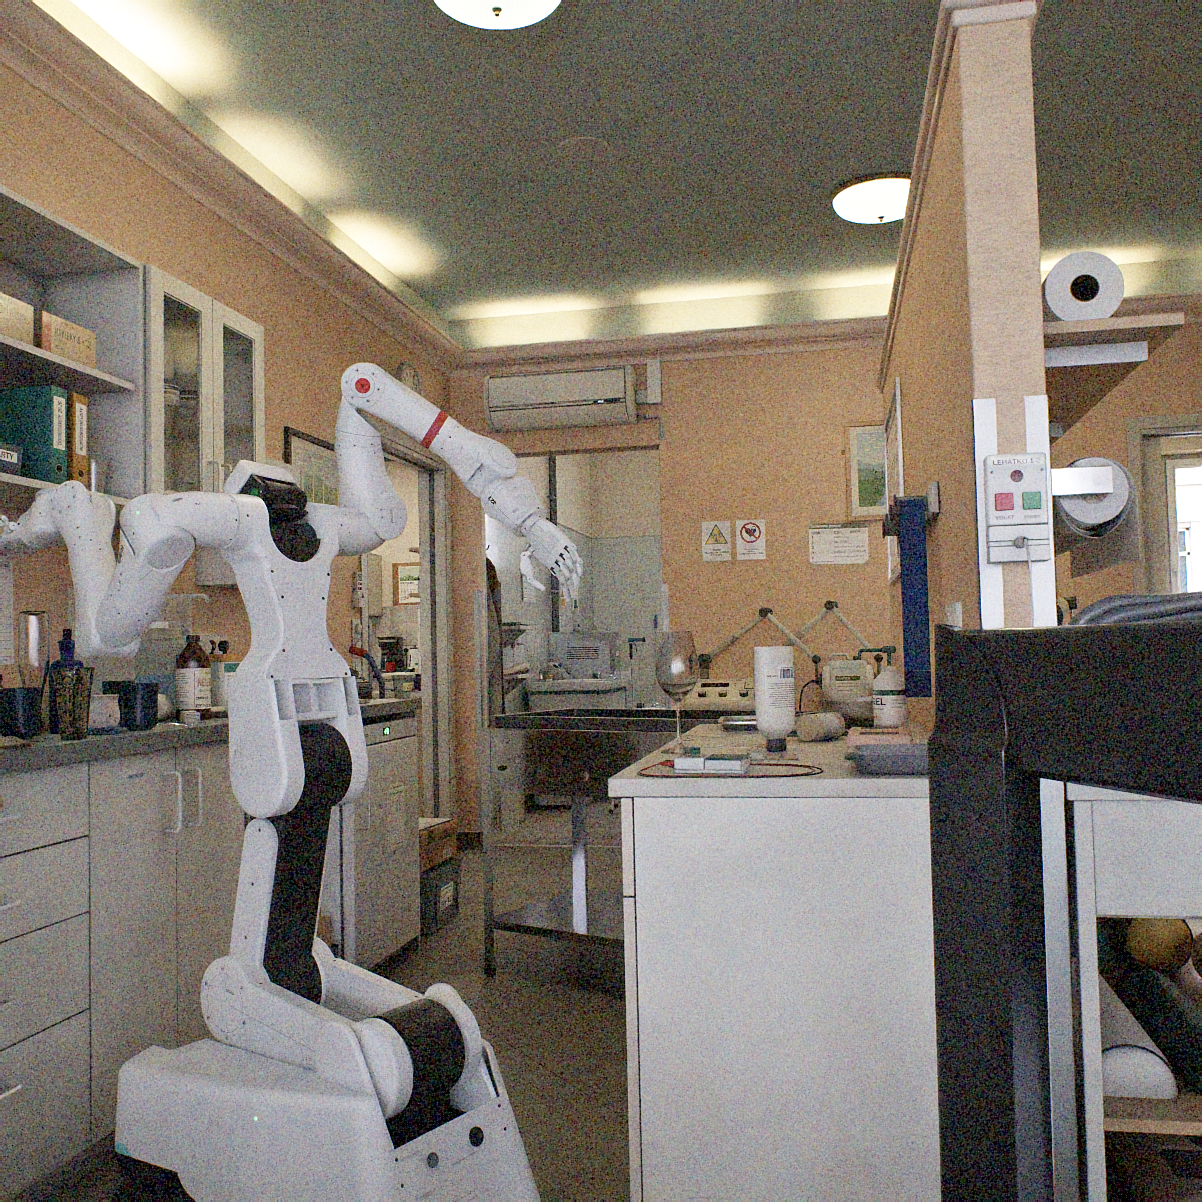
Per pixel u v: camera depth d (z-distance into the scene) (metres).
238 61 3.454
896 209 4.516
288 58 3.444
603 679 7.776
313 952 2.071
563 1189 2.170
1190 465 8.987
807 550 5.762
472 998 3.392
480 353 6.035
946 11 1.605
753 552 5.814
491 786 3.626
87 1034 2.179
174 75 3.527
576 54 3.462
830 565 5.735
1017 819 0.455
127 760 2.333
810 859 1.622
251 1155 1.702
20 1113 1.993
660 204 4.650
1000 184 1.586
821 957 1.613
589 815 7.127
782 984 1.623
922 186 2.168
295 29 3.285
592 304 5.975
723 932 1.643
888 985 1.593
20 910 2.012
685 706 5.286
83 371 2.679
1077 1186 1.510
